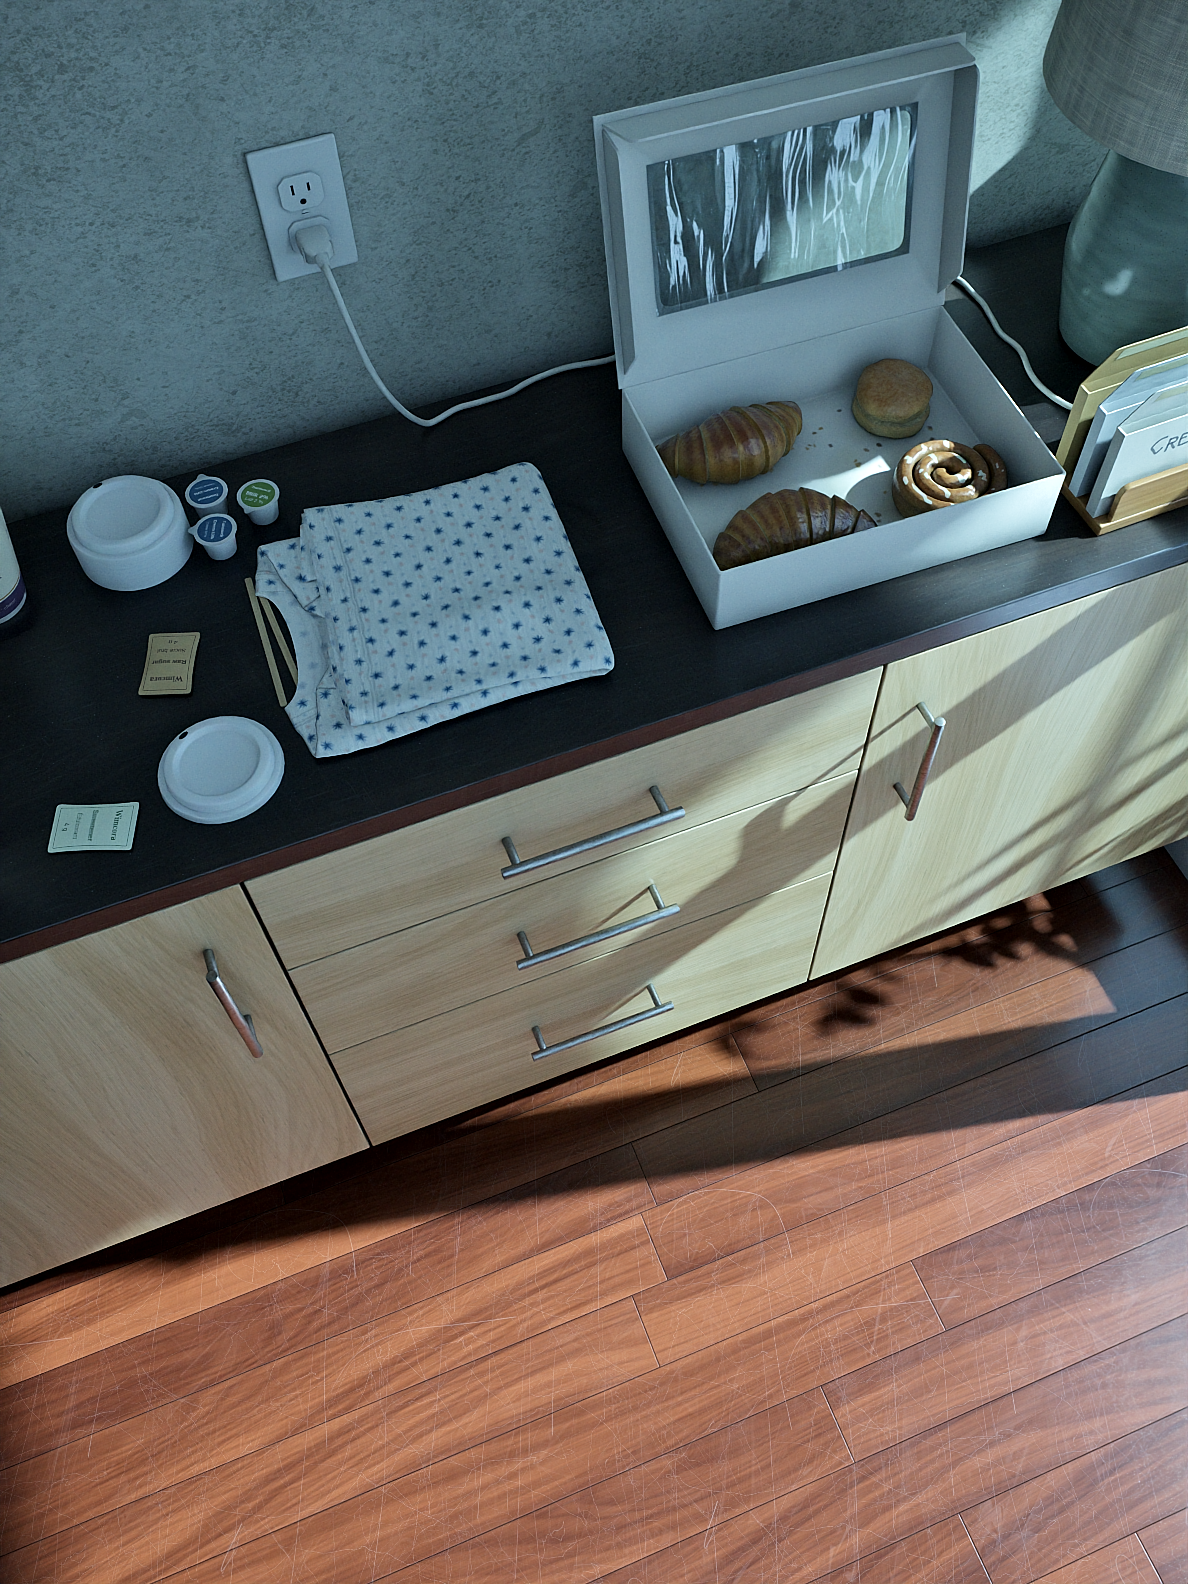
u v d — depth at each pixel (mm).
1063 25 1074
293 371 1241
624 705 1097
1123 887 1877
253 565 1183
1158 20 982
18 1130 1233
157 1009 1156
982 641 1179
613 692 1104
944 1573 1454
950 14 1200
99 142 1019
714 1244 1638
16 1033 1104
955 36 1079
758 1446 1522
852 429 1250
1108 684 1333
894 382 1212
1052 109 1325
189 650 1131
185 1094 1298
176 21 973
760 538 1127
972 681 1228
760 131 1079
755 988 1625
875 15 1174
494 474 1207
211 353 1195
